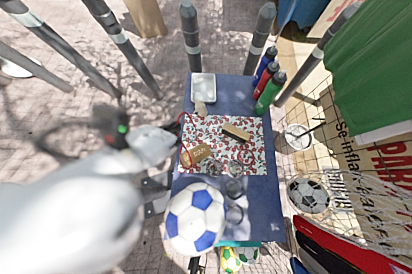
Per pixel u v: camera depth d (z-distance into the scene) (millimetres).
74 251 103
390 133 420
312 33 1934
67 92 1576
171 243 340
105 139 199
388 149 525
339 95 522
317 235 711
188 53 998
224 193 571
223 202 413
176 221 333
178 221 331
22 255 94
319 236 700
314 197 600
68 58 1136
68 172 169
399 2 404
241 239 519
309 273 788
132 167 222
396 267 445
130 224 132
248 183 590
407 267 438
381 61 418
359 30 481
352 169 636
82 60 1188
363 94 448
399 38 389
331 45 581
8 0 879
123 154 215
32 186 118
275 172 613
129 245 172
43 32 992
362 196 598
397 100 377
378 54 423
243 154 631
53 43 1043
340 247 597
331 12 1731
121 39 964
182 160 567
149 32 1912
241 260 879
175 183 575
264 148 650
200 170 596
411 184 476
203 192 382
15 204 106
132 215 133
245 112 714
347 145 661
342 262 592
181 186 572
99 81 1359
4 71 1577
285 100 1517
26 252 95
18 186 116
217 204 376
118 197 130
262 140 661
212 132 662
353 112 471
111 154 205
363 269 523
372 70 433
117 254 154
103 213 117
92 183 132
